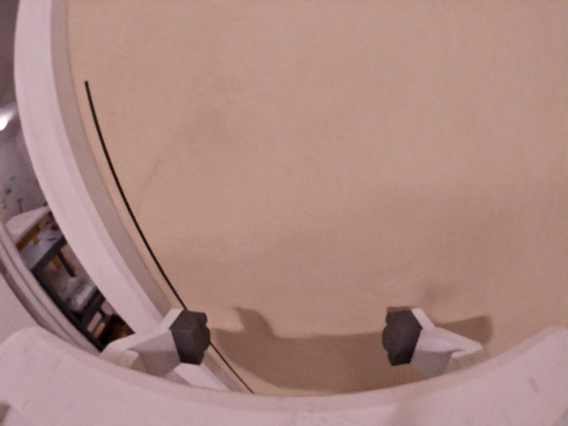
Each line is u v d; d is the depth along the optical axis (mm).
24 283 539
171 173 98
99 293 1006
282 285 123
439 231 93
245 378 212
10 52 644
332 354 157
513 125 62
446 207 86
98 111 86
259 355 173
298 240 106
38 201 4415
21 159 3753
